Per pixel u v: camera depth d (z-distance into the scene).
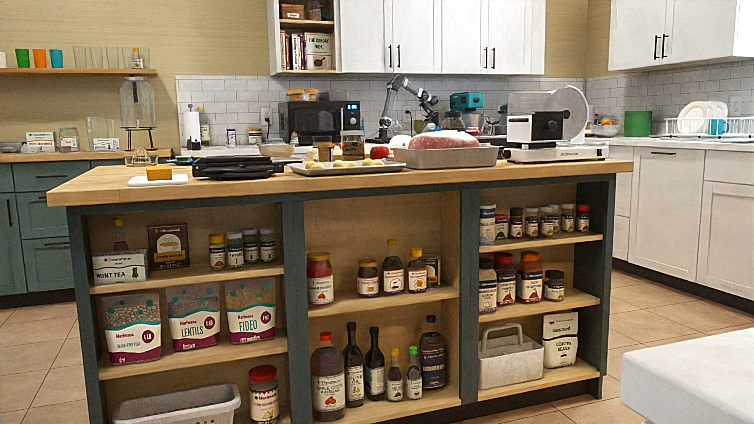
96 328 1.628
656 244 3.502
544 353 2.129
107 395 1.706
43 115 3.583
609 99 4.639
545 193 2.126
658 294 3.384
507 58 4.260
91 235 1.626
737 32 3.217
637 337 2.735
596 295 2.107
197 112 3.702
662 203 3.435
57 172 3.257
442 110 4.489
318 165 1.643
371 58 3.909
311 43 3.880
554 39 4.744
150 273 1.627
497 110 4.649
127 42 3.681
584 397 2.162
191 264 1.722
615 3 4.058
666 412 0.343
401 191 1.724
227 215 1.746
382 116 3.925
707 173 3.115
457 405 1.909
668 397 0.341
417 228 1.970
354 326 1.845
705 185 3.133
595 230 2.086
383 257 1.943
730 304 3.140
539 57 4.344
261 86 3.997
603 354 2.091
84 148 3.351
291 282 1.651
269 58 3.978
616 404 2.105
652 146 3.444
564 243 1.986
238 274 1.618
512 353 2.078
